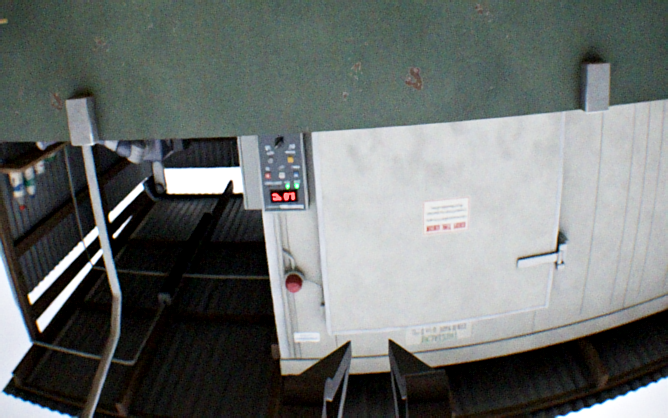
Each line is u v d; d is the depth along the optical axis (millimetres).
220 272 3549
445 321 2088
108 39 726
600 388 1921
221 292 3304
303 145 2010
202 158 4879
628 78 710
